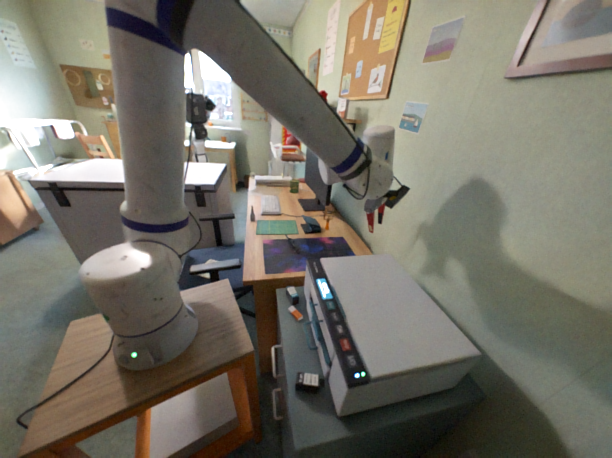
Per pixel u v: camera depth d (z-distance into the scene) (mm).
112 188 1360
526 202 508
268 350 1138
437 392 584
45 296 1567
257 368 1265
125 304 452
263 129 3927
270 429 1031
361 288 672
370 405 519
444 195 730
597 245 404
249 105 3689
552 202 463
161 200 543
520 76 496
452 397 583
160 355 561
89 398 484
